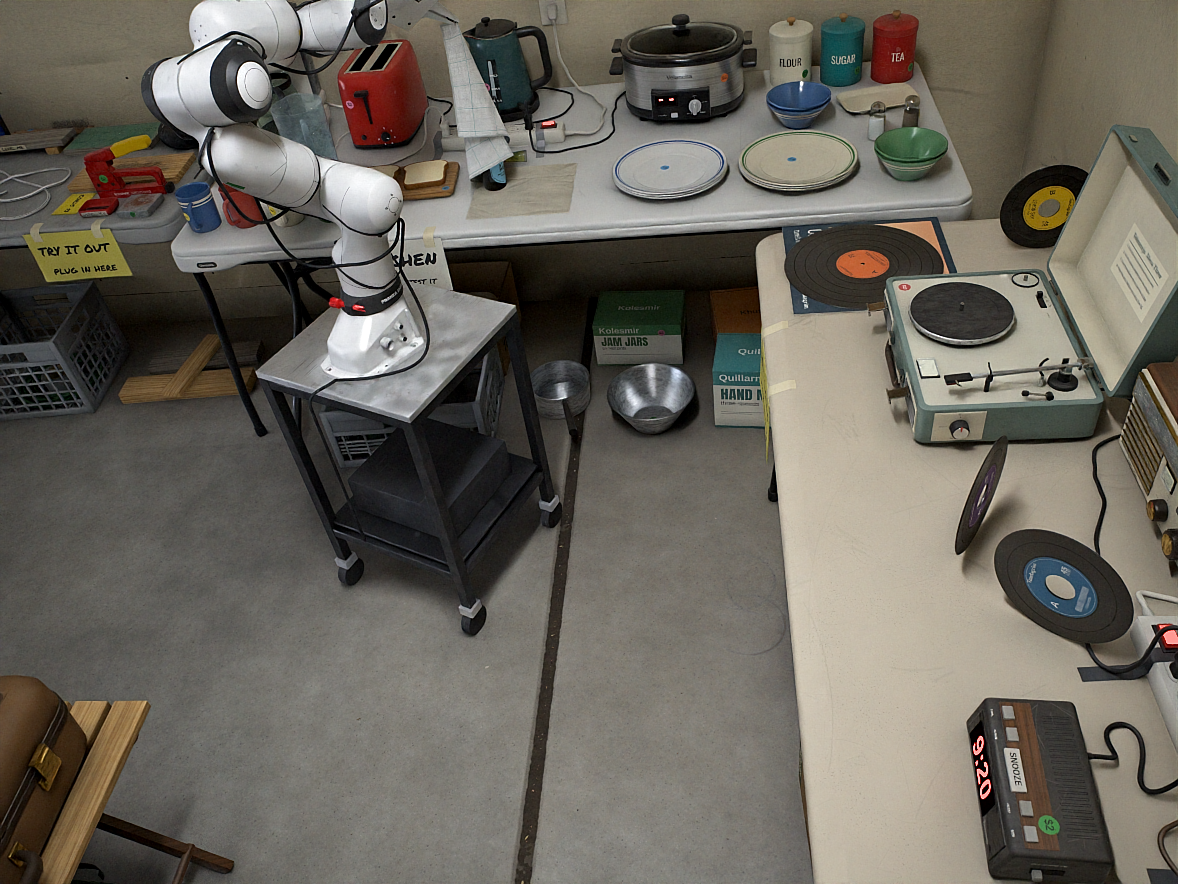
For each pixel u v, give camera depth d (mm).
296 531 2624
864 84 2535
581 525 2523
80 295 3201
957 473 1500
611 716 2104
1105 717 1181
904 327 1652
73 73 2866
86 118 2960
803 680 1278
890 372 1658
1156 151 1473
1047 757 1088
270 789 2068
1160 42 1960
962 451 1533
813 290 1883
